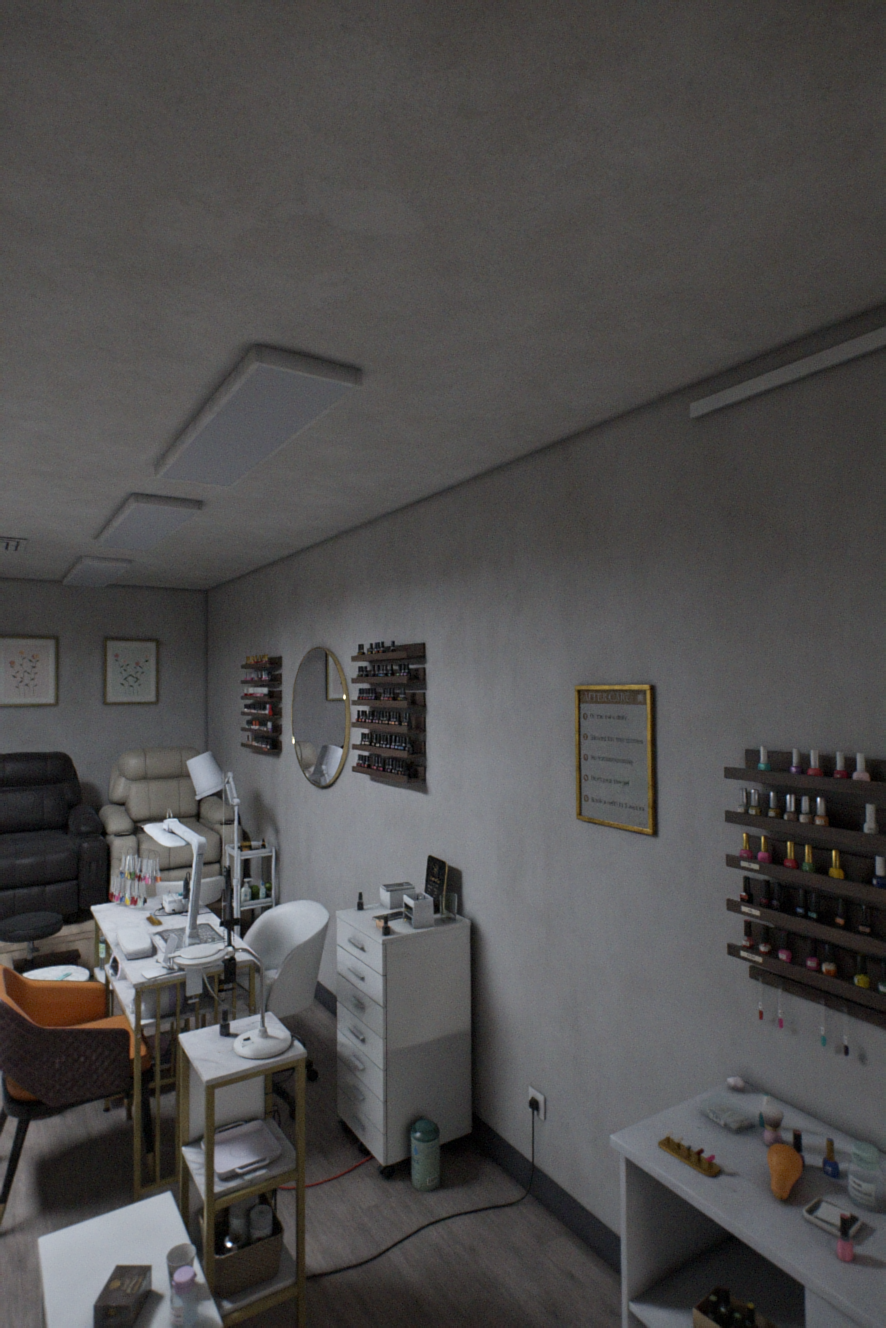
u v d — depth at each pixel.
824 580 1.779
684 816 2.122
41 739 5.784
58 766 5.218
